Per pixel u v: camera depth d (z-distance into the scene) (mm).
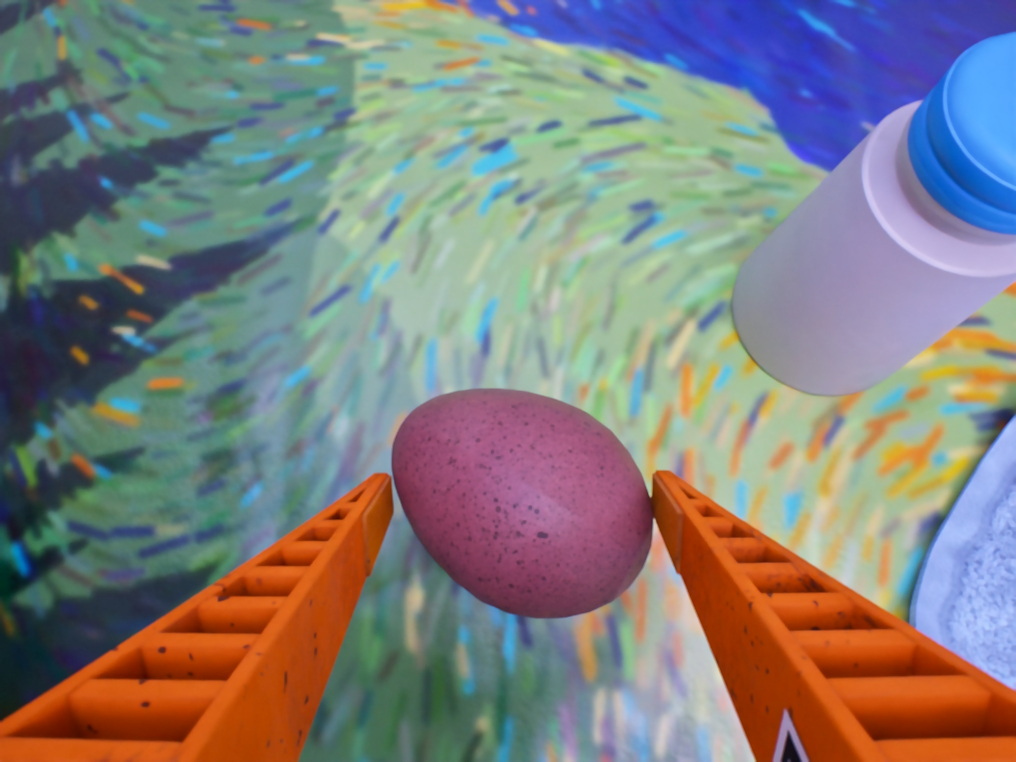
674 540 150
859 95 243
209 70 262
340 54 261
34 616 207
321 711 195
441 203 240
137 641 94
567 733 189
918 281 143
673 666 193
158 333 232
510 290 229
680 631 195
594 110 247
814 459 207
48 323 235
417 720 192
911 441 207
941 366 213
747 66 249
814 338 183
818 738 79
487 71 255
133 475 218
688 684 191
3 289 240
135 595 207
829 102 242
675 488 160
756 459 208
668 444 211
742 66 249
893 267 145
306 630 108
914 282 144
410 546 206
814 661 92
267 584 117
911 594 194
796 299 180
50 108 262
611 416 214
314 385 223
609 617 197
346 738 192
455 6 264
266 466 216
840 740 73
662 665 193
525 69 254
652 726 189
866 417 210
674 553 150
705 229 231
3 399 228
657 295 225
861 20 252
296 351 227
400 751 190
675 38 254
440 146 246
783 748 89
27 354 232
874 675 93
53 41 272
